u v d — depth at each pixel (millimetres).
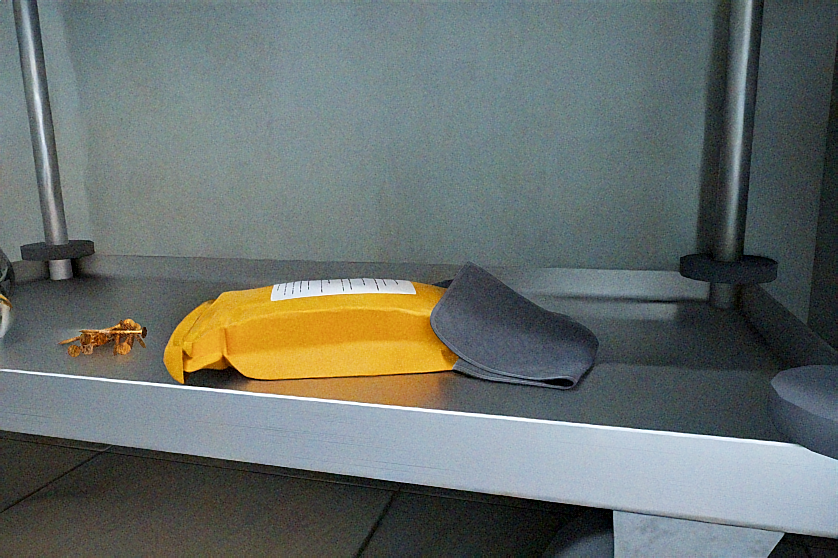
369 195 708
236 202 757
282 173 733
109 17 756
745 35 518
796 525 246
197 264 745
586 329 435
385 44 670
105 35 763
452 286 440
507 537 503
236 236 766
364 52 678
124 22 752
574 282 626
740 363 418
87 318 576
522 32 629
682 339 474
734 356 432
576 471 267
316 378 406
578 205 647
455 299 434
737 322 518
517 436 271
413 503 555
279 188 738
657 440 255
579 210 647
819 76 566
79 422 340
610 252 647
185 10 727
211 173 759
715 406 348
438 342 426
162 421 324
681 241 626
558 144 641
